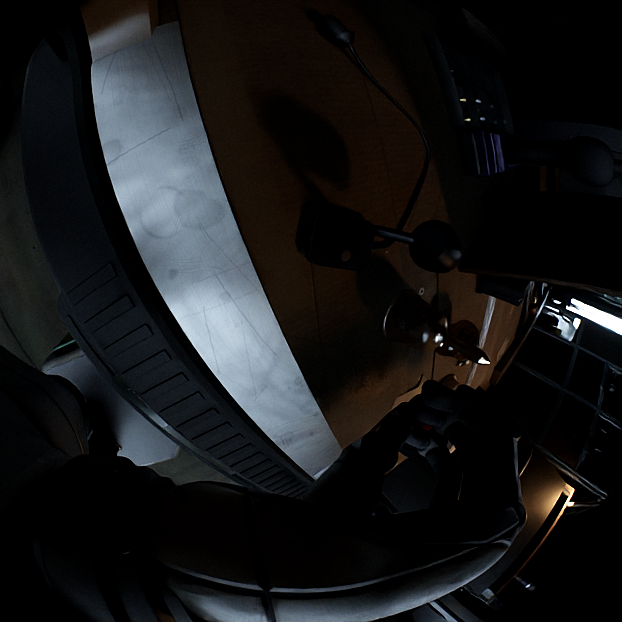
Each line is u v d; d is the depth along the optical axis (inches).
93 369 15.11
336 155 6.90
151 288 5.57
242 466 14.29
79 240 5.43
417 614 18.04
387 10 4.30
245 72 4.28
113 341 7.47
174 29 2.26
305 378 9.92
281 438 10.75
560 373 30.86
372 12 4.24
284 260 7.48
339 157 6.99
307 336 9.12
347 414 12.76
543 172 21.32
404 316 10.14
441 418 4.28
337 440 13.49
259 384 8.81
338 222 7.57
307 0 3.20
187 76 3.55
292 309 8.32
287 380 9.47
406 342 10.48
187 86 3.74
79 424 2.29
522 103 9.11
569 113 6.01
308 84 5.31
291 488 18.88
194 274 6.18
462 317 16.25
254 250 6.85
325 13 3.82
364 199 8.12
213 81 4.00
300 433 11.33
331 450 13.74
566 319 94.67
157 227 5.12
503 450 2.51
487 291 15.18
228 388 8.14
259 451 14.52
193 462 37.07
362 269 8.84
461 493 2.77
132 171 4.11
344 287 9.17
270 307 7.88
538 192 19.91
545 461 18.57
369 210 8.42
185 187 5.12
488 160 8.72
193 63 3.37
